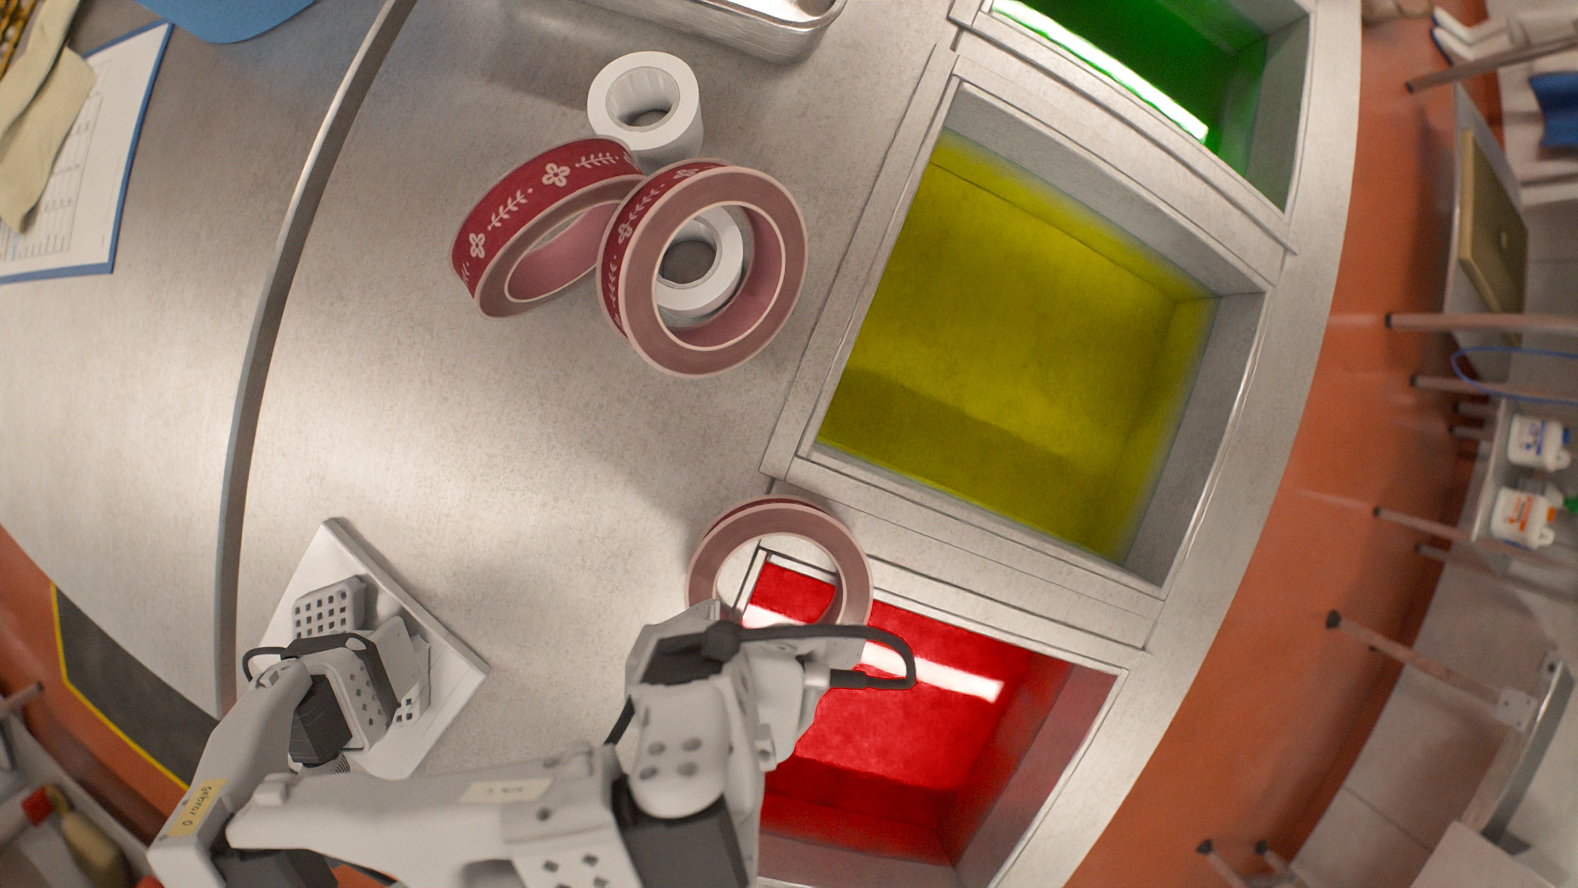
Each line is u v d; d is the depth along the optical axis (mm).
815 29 254
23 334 241
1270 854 1610
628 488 338
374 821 114
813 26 252
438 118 288
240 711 157
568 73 294
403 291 303
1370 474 1460
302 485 312
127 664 1085
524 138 298
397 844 115
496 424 323
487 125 294
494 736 353
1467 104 1060
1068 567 374
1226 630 1458
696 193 240
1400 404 1441
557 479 333
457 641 336
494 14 280
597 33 292
